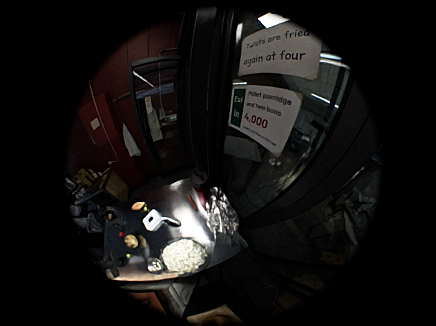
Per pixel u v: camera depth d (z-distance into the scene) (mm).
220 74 244
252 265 535
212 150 606
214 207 490
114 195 489
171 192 517
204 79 238
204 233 362
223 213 466
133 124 627
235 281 341
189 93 266
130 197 944
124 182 874
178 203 470
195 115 366
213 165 721
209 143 614
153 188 1272
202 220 419
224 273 454
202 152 562
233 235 367
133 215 290
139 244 170
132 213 296
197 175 346
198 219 420
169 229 331
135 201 372
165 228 327
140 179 1128
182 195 517
